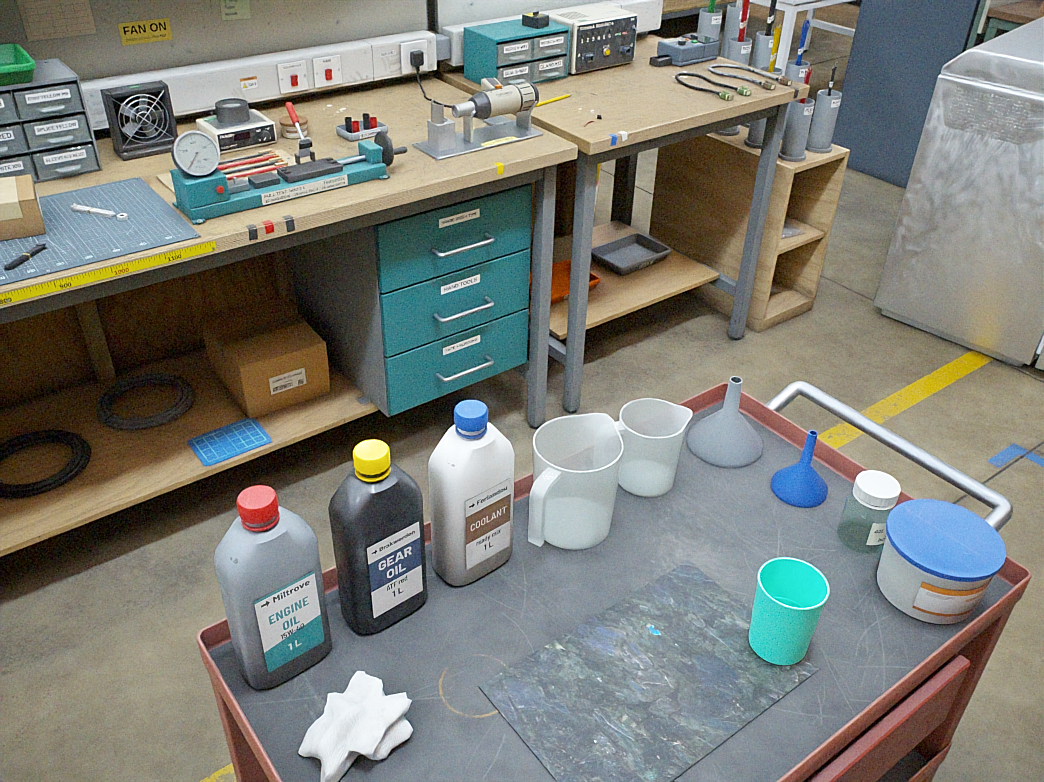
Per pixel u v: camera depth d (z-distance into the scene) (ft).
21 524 6.954
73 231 5.989
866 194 14.388
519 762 3.037
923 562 3.431
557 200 12.294
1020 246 9.780
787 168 9.763
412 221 7.212
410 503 3.235
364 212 6.607
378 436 9.083
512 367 8.730
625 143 7.881
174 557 7.684
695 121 8.289
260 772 3.738
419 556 3.395
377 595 3.339
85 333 9.035
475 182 7.091
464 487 3.361
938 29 13.368
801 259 11.183
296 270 8.755
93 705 6.510
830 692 3.296
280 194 6.444
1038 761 6.347
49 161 6.587
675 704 3.227
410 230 7.242
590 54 9.078
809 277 11.175
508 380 9.942
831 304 11.495
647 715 3.188
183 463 7.574
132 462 7.570
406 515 3.244
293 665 3.248
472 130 7.442
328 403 8.307
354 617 3.398
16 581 7.433
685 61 9.494
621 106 8.402
